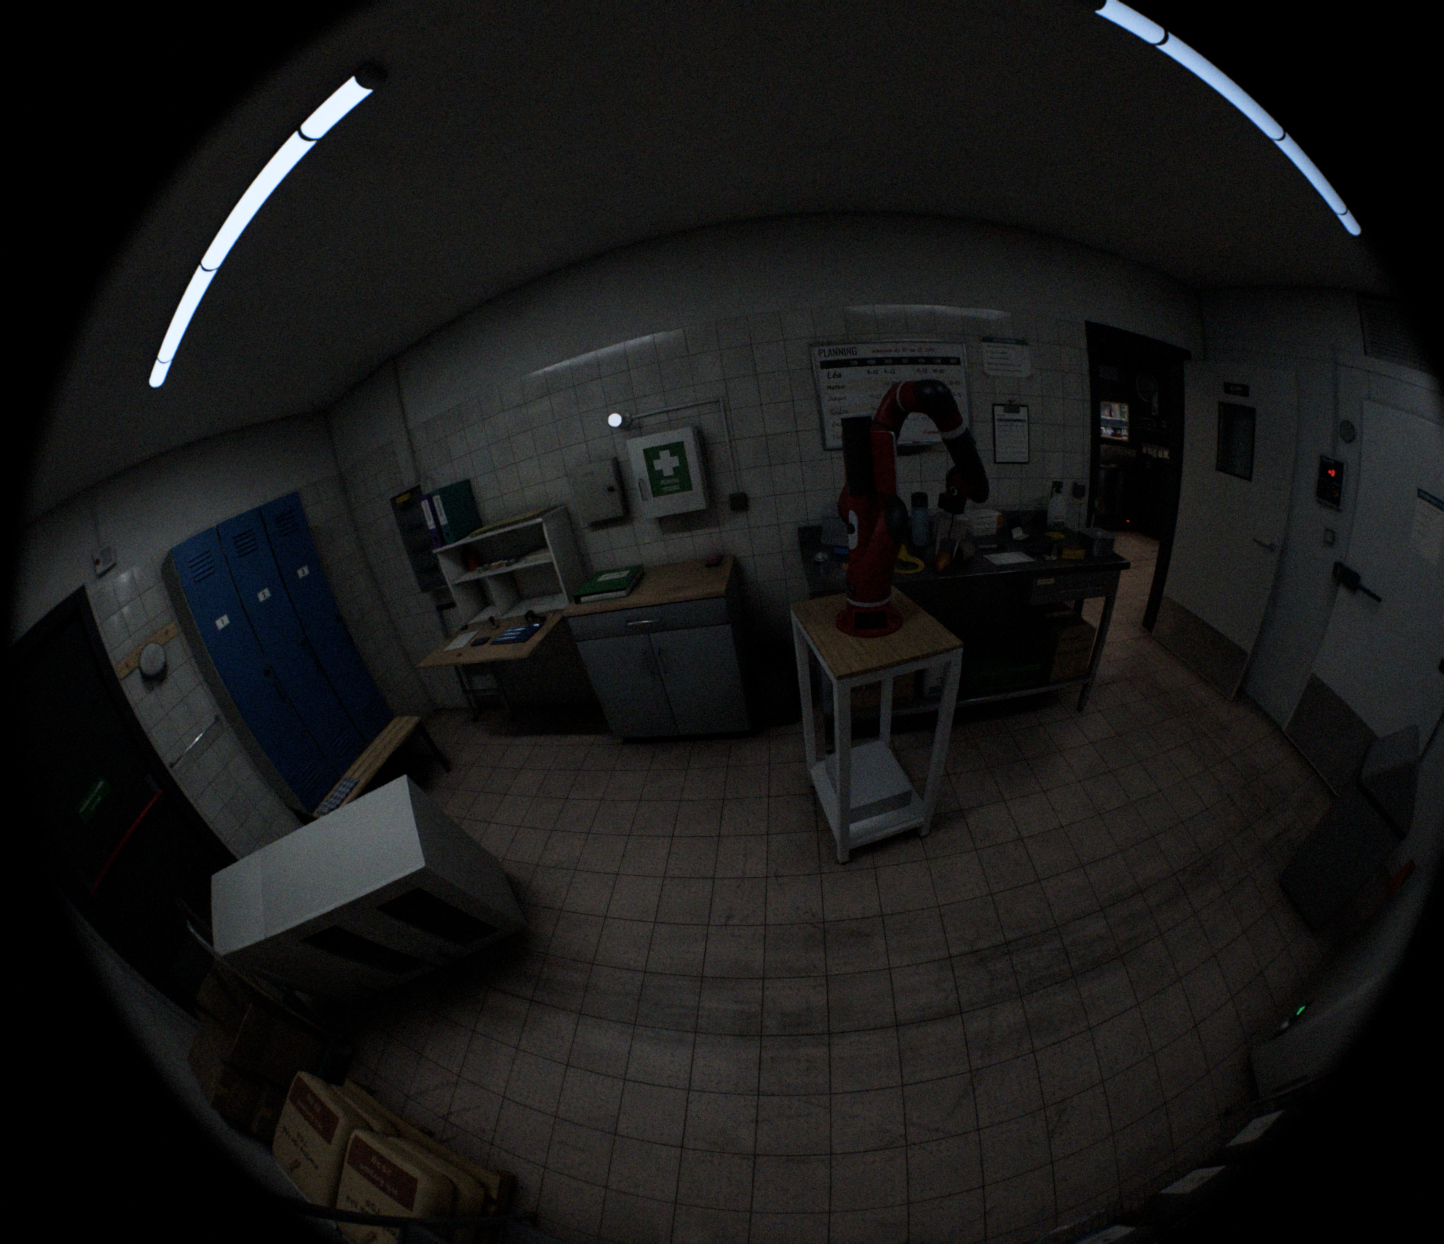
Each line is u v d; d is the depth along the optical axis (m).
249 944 0.388
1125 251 1.025
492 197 0.725
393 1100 0.460
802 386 1.776
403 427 1.831
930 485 1.955
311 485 1.735
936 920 1.164
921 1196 0.316
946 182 0.939
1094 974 0.757
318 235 0.401
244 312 0.415
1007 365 1.603
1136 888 0.944
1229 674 1.450
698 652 1.946
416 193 0.515
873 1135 0.549
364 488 2.042
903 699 1.906
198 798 0.745
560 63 0.261
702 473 1.936
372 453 1.928
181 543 0.646
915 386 1.049
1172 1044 0.370
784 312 1.605
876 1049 0.808
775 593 2.293
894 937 1.149
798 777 1.924
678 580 1.979
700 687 2.041
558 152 0.622
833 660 1.101
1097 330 1.391
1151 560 3.310
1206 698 1.555
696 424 1.890
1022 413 1.706
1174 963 0.613
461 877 1.006
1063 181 0.673
